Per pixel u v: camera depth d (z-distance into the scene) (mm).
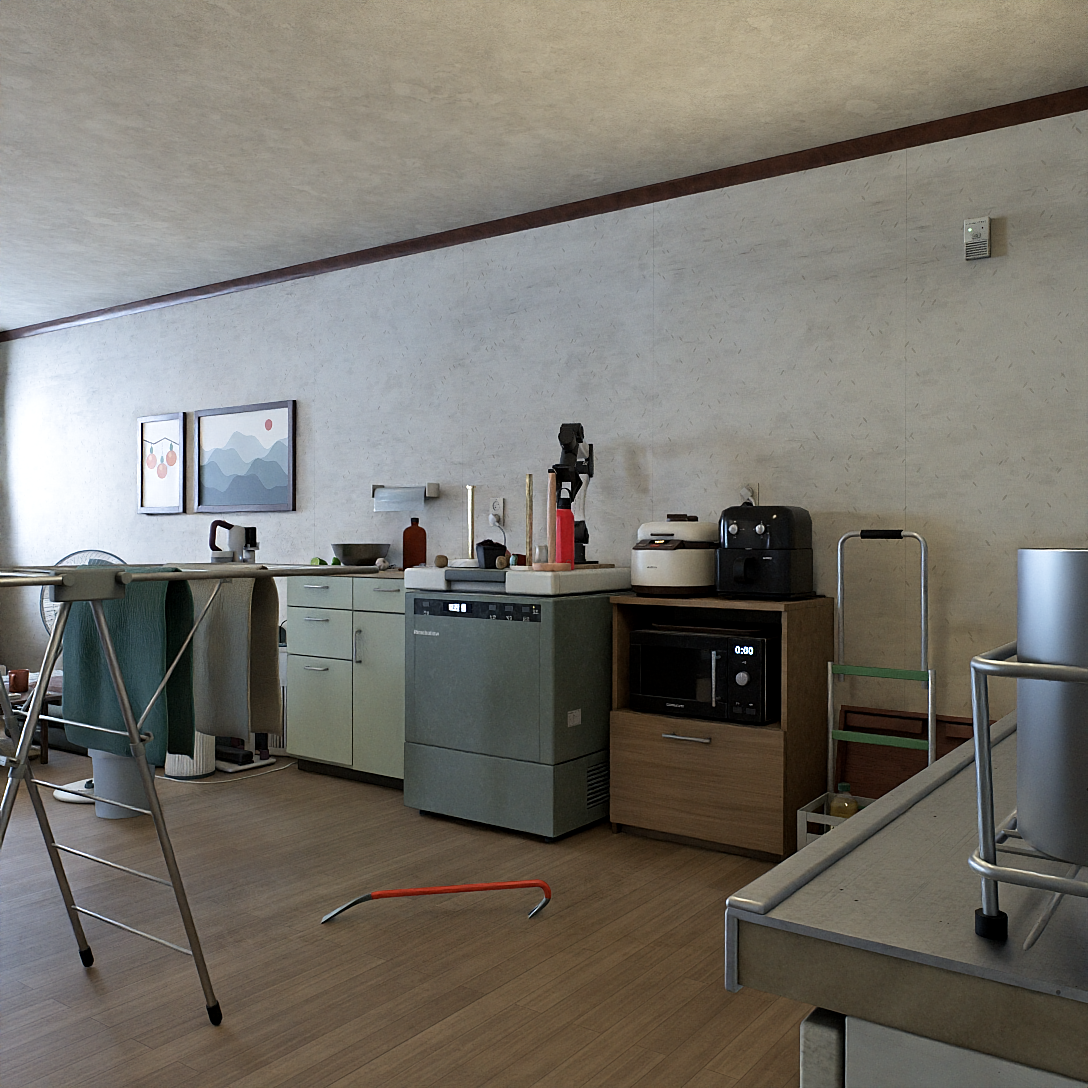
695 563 3342
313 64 2816
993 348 3131
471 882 2958
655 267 3820
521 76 2887
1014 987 365
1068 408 3010
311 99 3043
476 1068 1927
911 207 3274
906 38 2660
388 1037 2045
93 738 2180
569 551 3515
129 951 2462
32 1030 2070
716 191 3674
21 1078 1887
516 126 3240
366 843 3328
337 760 4148
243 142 3378
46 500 6332
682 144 3386
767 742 3102
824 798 3057
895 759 3257
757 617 3582
